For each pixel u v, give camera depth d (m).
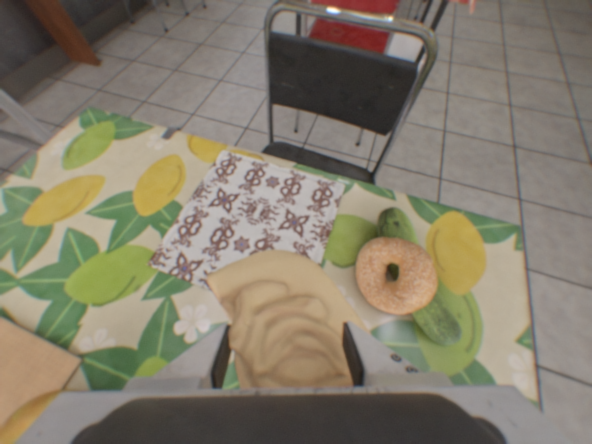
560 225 1.152
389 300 0.254
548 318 0.959
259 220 0.343
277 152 0.797
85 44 1.727
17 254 0.326
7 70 1.588
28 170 0.397
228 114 1.567
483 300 0.289
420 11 2.193
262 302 0.121
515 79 1.695
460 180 1.287
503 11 2.169
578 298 0.994
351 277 0.304
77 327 0.282
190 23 2.154
